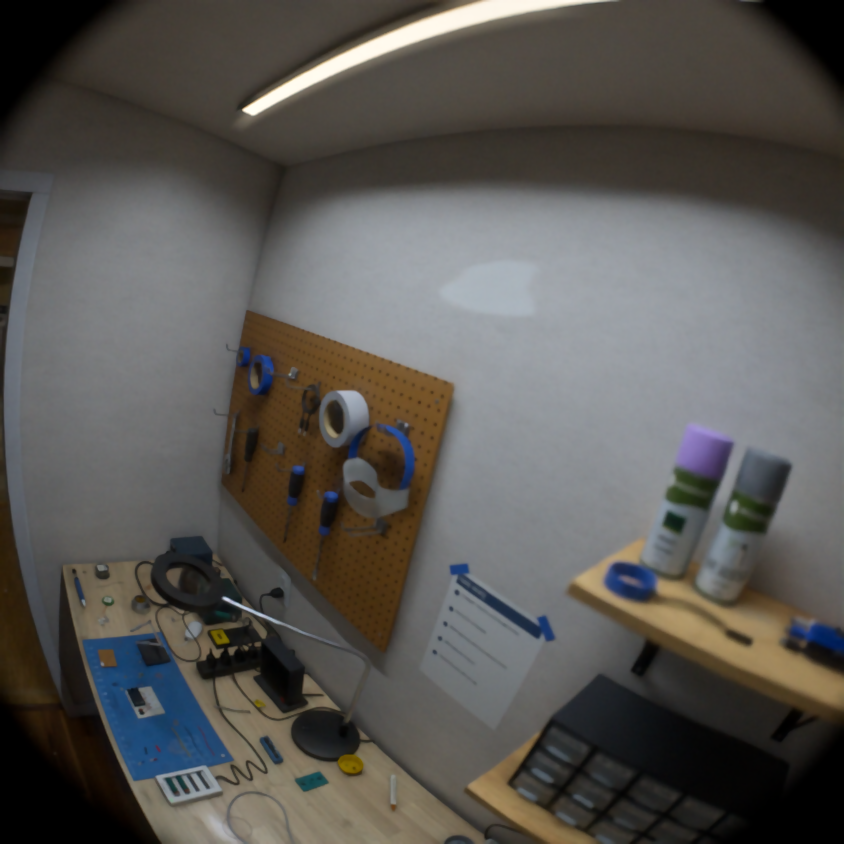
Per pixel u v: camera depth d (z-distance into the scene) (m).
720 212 0.529
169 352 1.334
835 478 0.420
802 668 0.301
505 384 0.785
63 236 0.959
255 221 1.396
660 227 0.596
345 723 0.945
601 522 0.658
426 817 0.764
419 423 0.887
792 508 0.462
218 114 1.014
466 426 0.839
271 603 1.348
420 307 0.925
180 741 0.769
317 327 1.175
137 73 0.755
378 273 1.018
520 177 0.764
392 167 1.002
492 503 0.796
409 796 0.823
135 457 1.335
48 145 0.805
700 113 0.491
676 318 0.586
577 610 0.673
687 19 0.324
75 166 0.902
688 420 0.574
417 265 0.935
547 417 0.729
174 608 1.245
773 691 0.286
